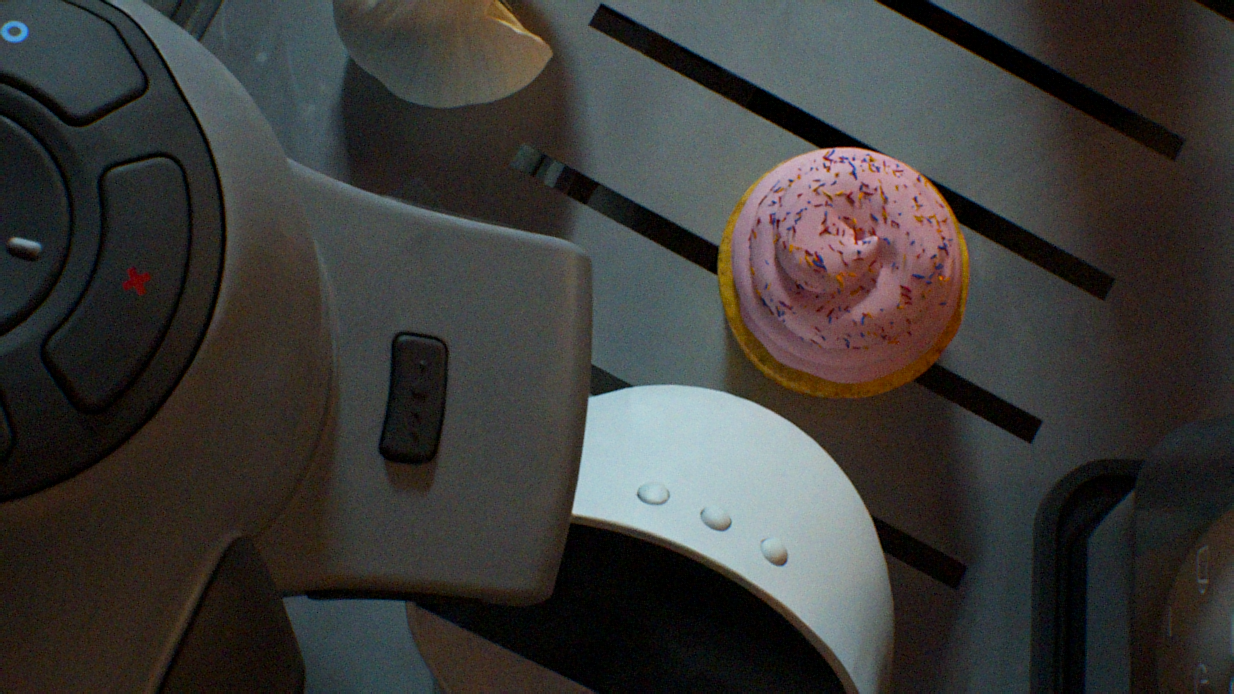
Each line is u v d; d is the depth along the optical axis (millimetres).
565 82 788
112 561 380
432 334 520
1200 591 611
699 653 663
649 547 642
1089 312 785
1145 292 786
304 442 492
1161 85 796
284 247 401
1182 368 784
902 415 778
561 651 683
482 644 693
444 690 713
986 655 769
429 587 518
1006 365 781
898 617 769
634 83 789
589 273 535
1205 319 786
